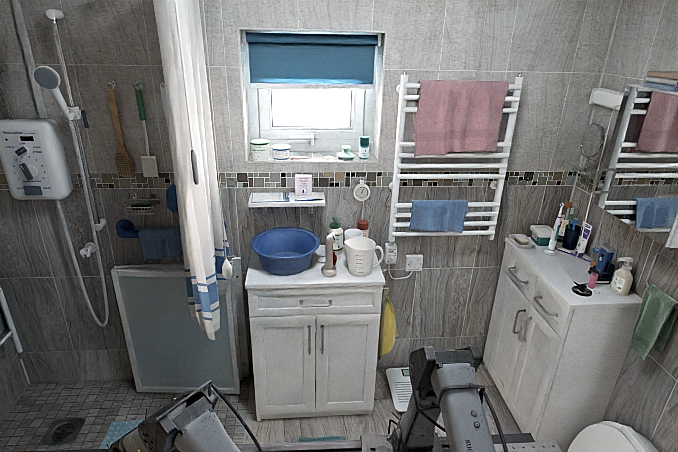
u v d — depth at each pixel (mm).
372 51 1946
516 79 1892
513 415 2214
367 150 2061
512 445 1091
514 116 1947
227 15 1761
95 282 2196
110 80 1816
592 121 2062
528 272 2051
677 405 1614
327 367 2092
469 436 585
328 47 1926
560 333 1804
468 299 2434
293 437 2143
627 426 1750
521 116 2034
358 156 2119
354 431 2182
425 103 1871
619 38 1880
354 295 1947
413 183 2125
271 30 1942
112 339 2342
